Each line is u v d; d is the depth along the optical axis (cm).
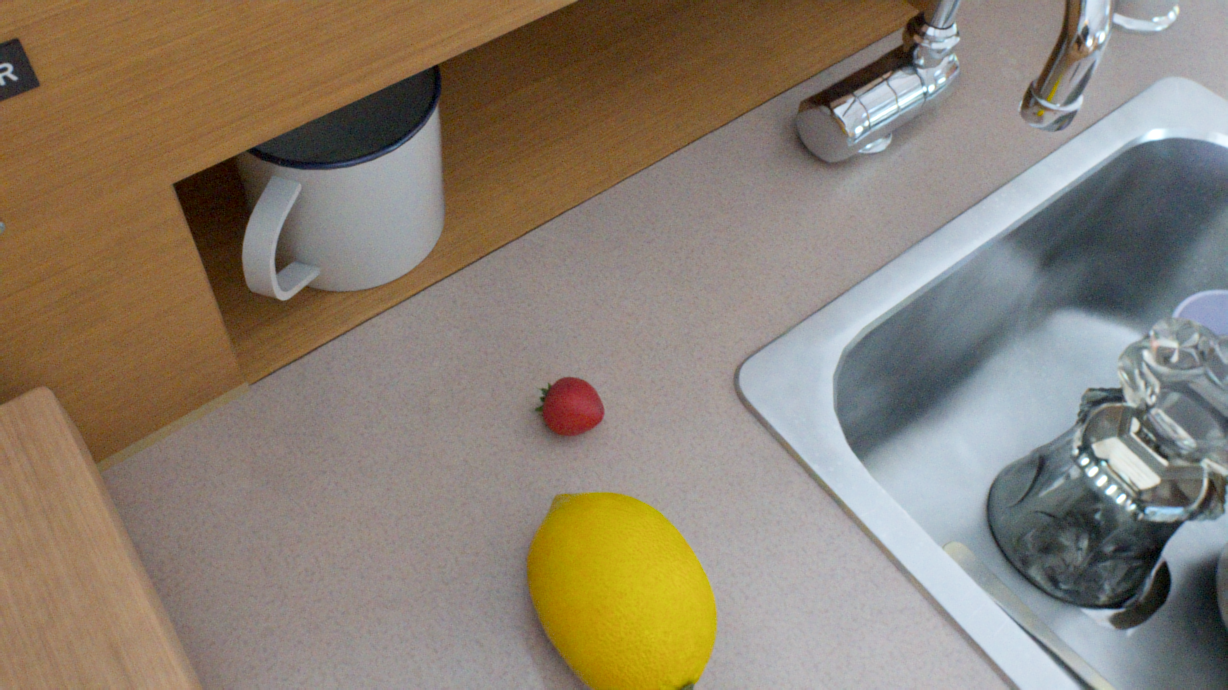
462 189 51.0
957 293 51.3
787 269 48.3
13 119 28.5
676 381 44.3
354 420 42.8
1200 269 58.9
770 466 41.9
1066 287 63.2
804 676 36.7
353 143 52.1
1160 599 53.7
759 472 41.7
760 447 42.4
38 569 29.1
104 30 28.4
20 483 30.7
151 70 30.2
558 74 56.5
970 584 38.7
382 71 36.1
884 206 50.9
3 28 26.6
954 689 36.5
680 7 60.4
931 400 59.8
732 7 60.6
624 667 32.2
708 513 40.5
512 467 41.6
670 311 46.6
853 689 36.5
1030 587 53.9
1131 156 55.0
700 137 53.8
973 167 52.8
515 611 37.9
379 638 37.2
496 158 52.4
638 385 44.1
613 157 52.6
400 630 37.4
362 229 43.5
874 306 46.7
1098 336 63.7
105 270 34.4
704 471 41.7
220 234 48.9
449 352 45.0
